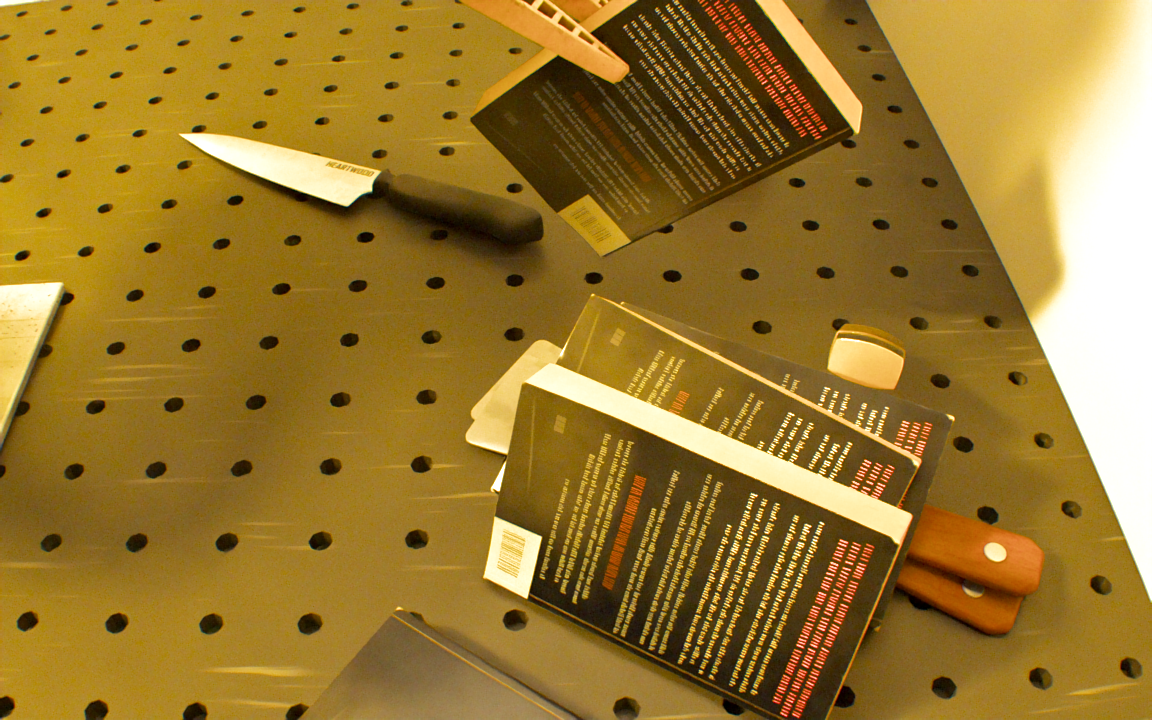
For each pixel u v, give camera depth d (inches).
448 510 22.49
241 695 19.44
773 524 17.82
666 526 18.78
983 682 19.45
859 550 17.22
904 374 25.13
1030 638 20.08
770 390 20.16
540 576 20.34
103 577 21.23
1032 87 25.34
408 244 28.61
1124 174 21.18
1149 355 20.56
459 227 29.09
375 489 22.88
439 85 34.30
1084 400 23.51
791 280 27.49
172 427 24.12
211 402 24.66
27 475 23.11
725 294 27.12
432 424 24.16
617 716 19.70
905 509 20.03
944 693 19.84
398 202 29.31
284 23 37.69
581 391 19.26
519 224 27.71
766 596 18.21
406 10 38.11
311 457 23.50
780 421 20.02
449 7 38.20
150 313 26.85
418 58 35.58
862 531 17.11
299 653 20.09
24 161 31.99
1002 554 20.52
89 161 31.82
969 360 25.44
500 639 20.34
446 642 19.21
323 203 29.95
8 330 25.99
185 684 19.57
